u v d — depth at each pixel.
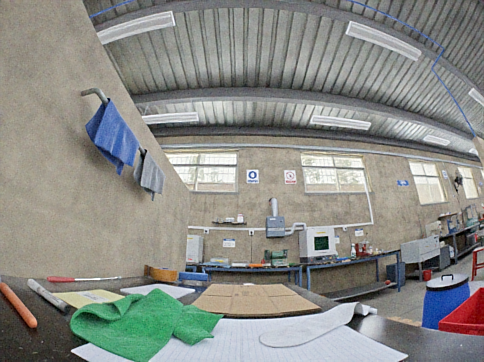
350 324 0.209
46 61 0.236
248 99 3.197
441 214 3.175
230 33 2.286
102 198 0.534
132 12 1.698
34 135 0.255
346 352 0.131
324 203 3.625
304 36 2.204
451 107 2.528
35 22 0.152
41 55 0.214
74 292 0.254
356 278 2.962
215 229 3.472
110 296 0.315
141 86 3.119
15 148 0.205
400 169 3.910
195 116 2.976
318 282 3.001
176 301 0.268
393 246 3.144
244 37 2.347
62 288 0.247
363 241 3.039
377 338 0.138
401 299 1.768
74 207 0.401
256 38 2.326
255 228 3.443
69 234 0.371
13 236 0.191
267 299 0.443
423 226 3.243
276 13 1.940
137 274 0.720
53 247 0.306
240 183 3.839
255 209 3.616
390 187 3.715
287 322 0.270
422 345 0.078
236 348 0.178
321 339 0.181
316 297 0.440
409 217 3.376
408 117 3.058
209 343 0.189
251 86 3.233
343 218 3.479
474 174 3.771
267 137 4.288
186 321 0.225
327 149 4.103
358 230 3.355
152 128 4.415
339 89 3.106
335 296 2.447
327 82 2.966
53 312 0.139
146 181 0.706
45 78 0.251
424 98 2.665
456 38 1.093
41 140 0.279
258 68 2.887
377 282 2.757
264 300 0.433
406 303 1.544
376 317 0.204
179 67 2.811
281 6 1.631
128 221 0.695
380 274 2.932
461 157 4.027
